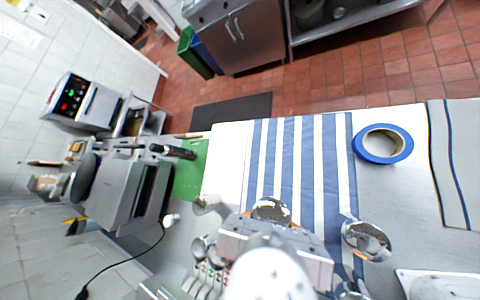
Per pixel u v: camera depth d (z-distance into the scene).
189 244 0.617
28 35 1.468
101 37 1.998
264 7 1.053
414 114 0.317
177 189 0.732
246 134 0.520
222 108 1.897
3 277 0.493
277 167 0.431
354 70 1.239
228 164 0.522
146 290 0.316
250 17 1.131
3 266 0.538
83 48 1.836
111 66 2.105
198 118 2.083
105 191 0.654
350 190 0.333
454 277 0.231
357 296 0.223
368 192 0.318
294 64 1.552
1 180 1.346
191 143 0.791
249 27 1.209
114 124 1.728
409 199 0.286
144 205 0.672
